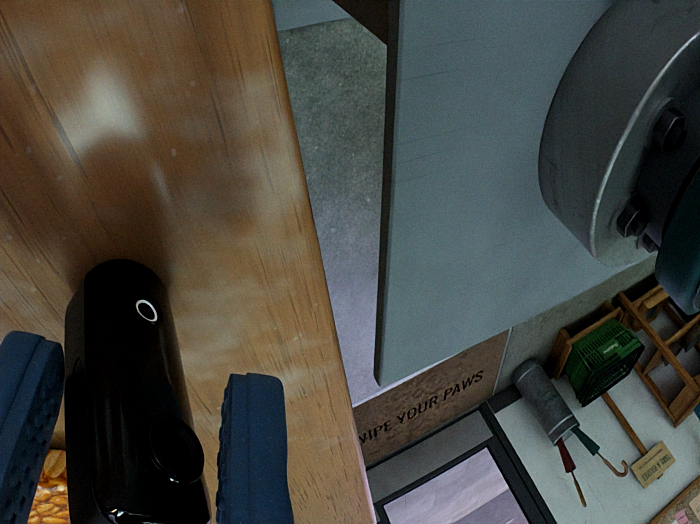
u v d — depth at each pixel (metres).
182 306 0.125
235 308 0.134
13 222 0.088
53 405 0.080
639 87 0.172
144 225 0.104
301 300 0.144
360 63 1.089
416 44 0.166
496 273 0.290
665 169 0.188
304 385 0.174
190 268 0.118
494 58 0.184
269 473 0.075
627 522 2.248
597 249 0.231
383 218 0.228
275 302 0.139
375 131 1.236
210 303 0.129
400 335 0.287
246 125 0.100
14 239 0.091
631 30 0.177
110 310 0.093
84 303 0.093
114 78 0.081
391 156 0.199
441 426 2.796
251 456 0.076
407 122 0.188
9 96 0.073
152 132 0.092
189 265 0.117
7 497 0.057
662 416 2.573
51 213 0.092
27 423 0.065
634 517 2.255
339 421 0.204
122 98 0.084
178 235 0.110
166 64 0.084
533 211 0.265
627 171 0.197
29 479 0.066
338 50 1.044
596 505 2.345
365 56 1.082
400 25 0.159
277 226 0.122
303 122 1.130
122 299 0.096
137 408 0.080
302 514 0.263
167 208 0.104
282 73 0.097
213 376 0.149
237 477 0.072
